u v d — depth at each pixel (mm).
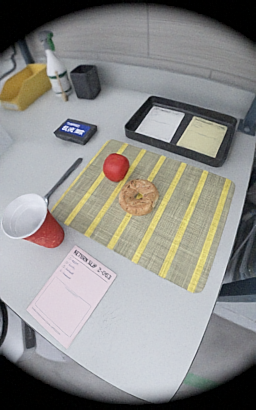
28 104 619
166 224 360
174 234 348
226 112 516
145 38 463
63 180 433
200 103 535
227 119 485
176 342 261
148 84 566
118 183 417
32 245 355
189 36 407
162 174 422
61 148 490
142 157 452
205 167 426
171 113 527
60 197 409
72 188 418
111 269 324
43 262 337
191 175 415
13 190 429
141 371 243
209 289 297
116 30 474
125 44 503
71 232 365
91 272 321
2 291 311
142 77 554
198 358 896
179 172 422
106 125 526
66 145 494
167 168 430
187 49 439
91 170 441
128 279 314
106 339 269
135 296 300
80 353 259
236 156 439
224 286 453
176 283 305
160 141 438
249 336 922
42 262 337
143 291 303
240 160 432
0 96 607
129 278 315
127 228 360
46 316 287
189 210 372
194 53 440
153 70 518
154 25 420
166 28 414
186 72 496
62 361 885
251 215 686
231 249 328
